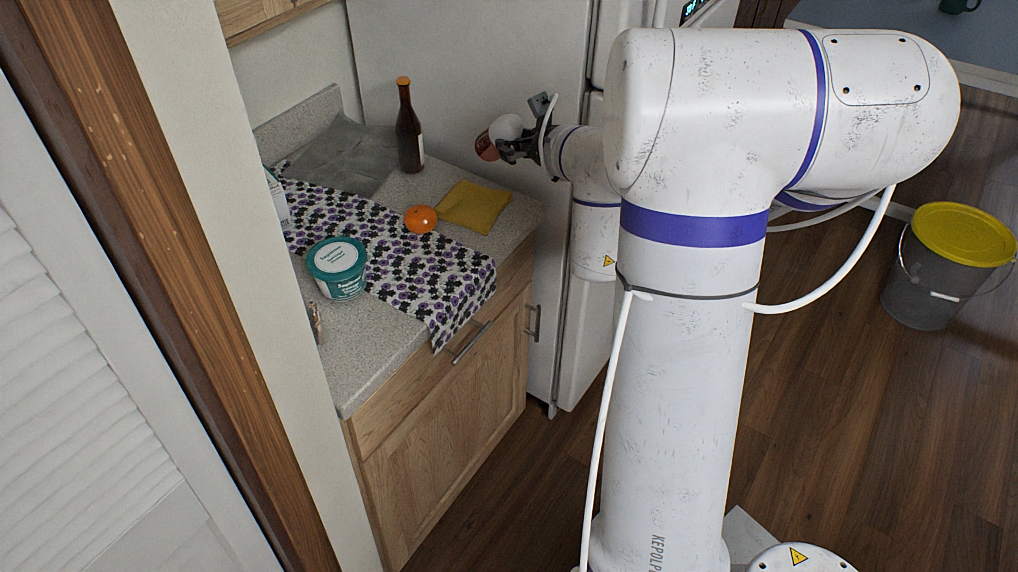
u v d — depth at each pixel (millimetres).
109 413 741
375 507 1416
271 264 804
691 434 619
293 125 1590
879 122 518
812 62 516
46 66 511
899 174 552
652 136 519
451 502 1815
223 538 1002
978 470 2072
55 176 579
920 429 2173
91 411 715
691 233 551
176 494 873
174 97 610
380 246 1391
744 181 538
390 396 1266
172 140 626
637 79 511
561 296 1754
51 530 734
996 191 3090
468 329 1446
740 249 560
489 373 1666
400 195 1515
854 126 519
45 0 481
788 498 1993
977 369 2352
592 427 2152
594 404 2215
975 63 2203
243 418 857
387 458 1366
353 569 1370
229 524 997
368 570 1439
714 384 603
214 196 692
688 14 1455
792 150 528
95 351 696
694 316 576
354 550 1337
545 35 1294
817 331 2462
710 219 545
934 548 1896
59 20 494
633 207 580
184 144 638
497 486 2001
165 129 615
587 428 2149
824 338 2439
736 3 1761
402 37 1509
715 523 676
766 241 2812
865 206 2692
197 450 872
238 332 779
